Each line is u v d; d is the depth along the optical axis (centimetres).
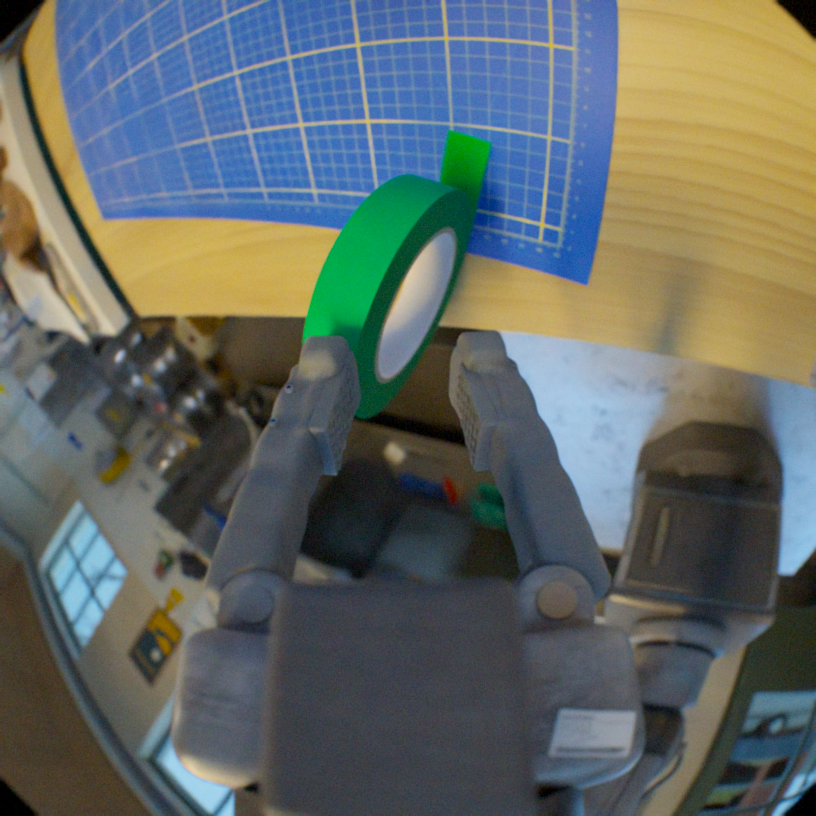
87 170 33.6
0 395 292.1
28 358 322.8
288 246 30.2
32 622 241.0
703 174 12.6
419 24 12.9
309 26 14.4
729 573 29.4
